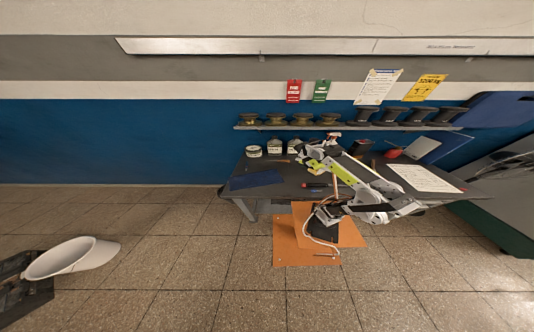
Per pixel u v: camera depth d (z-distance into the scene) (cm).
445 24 47.4
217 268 91.1
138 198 146.9
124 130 89.2
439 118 71.0
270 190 64.3
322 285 83.5
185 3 43.6
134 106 74.5
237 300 77.6
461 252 100.2
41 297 74.8
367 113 67.1
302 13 45.3
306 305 75.9
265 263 93.7
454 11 44.8
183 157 114.2
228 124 84.7
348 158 33.6
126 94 68.8
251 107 74.7
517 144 92.4
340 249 101.8
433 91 67.0
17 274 79.6
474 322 70.6
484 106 67.0
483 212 107.5
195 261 94.7
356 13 45.3
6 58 56.2
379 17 46.0
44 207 135.8
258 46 50.8
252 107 74.7
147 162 120.8
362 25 47.7
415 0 42.9
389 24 47.4
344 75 61.1
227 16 46.0
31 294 73.0
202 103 72.8
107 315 72.4
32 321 70.5
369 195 25.5
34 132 90.9
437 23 47.2
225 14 45.6
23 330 67.9
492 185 103.1
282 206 122.9
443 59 55.9
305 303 76.6
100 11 45.1
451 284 84.1
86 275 87.6
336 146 34.5
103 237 109.3
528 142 88.4
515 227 92.9
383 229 116.1
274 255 97.3
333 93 68.0
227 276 87.3
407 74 60.7
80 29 48.8
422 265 92.9
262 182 69.1
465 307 75.4
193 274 88.2
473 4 43.6
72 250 91.1
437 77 61.5
